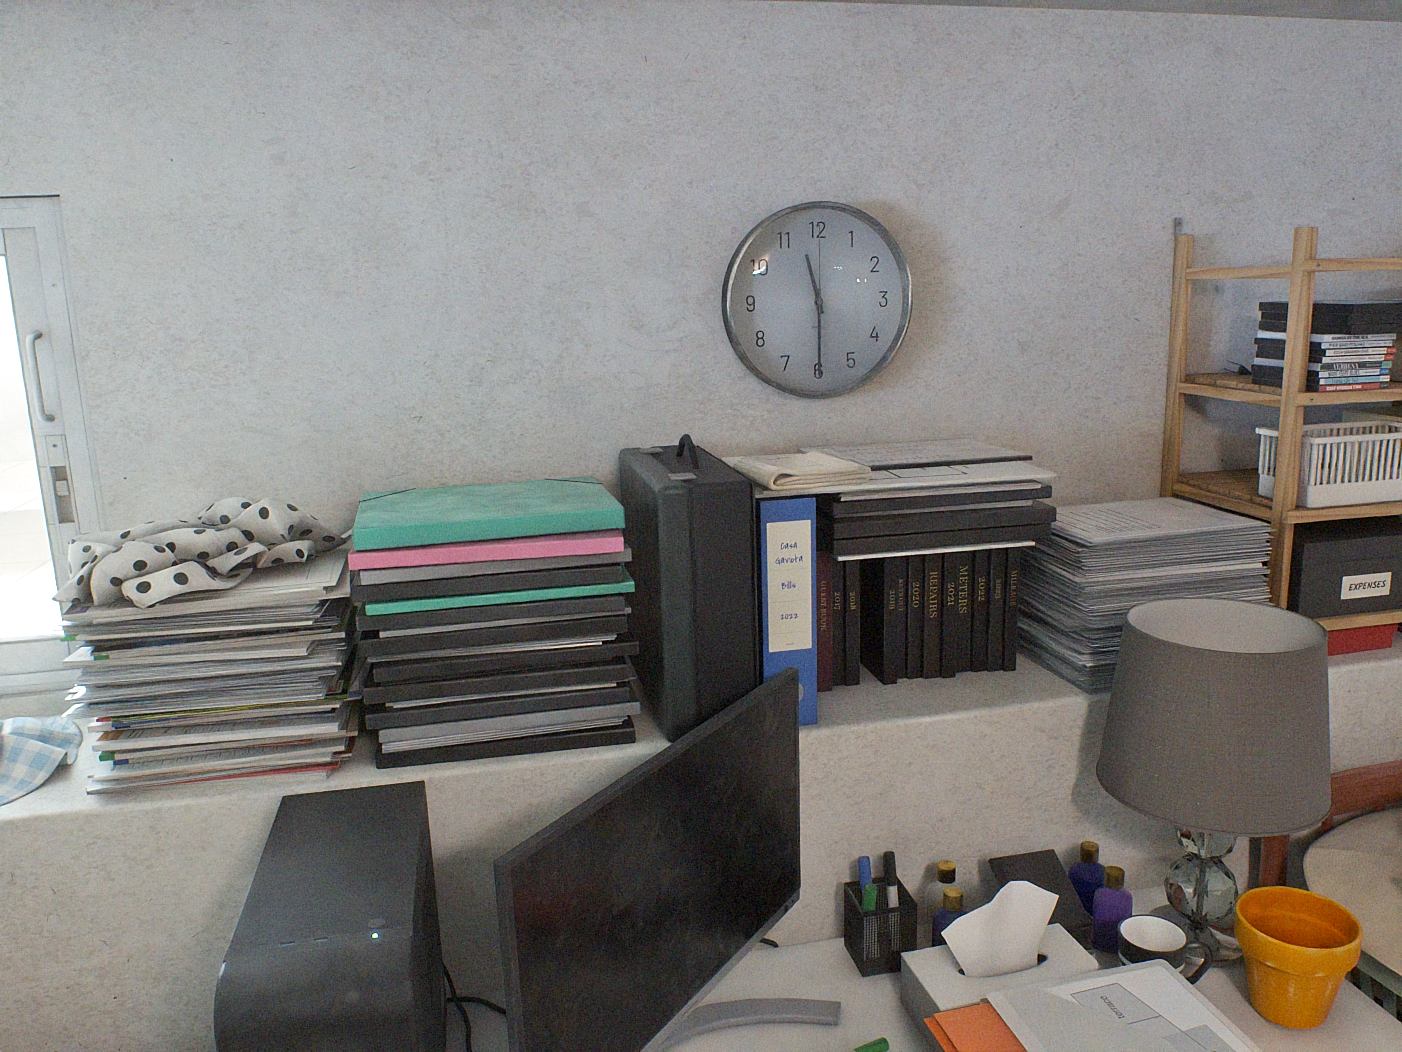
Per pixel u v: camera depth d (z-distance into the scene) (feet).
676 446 5.586
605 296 5.451
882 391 5.854
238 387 5.184
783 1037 4.378
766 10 5.321
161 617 4.365
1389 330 5.058
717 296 5.566
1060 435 6.124
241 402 5.201
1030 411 6.056
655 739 4.821
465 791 4.597
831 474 4.794
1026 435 6.081
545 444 5.543
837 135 5.520
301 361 5.219
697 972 4.099
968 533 5.127
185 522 4.645
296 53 4.936
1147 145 5.873
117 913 4.399
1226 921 4.958
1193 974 4.509
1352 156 6.142
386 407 5.345
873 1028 4.413
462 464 5.478
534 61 5.153
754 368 5.530
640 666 5.400
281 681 4.438
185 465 5.207
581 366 5.498
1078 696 5.151
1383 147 6.171
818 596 5.200
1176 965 4.392
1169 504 5.767
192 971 4.515
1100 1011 3.981
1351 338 5.096
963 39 5.549
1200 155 5.948
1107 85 5.756
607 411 5.573
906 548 5.072
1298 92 5.991
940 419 5.956
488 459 5.499
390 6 4.976
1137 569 5.110
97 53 4.770
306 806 4.173
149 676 4.317
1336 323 5.090
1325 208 6.174
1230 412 6.320
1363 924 4.518
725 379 5.664
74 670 5.333
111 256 4.952
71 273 4.932
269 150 4.998
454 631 4.518
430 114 5.108
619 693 4.726
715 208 5.471
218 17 4.840
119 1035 4.507
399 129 5.094
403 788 4.304
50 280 4.955
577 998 3.454
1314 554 5.350
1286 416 5.264
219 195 4.994
